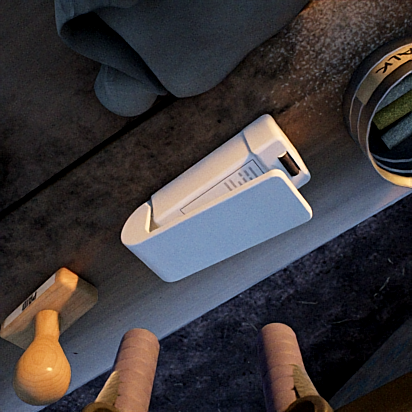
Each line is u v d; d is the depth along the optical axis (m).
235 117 0.322
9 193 0.328
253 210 0.292
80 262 0.362
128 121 0.313
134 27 0.254
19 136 0.310
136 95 0.283
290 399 0.162
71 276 0.355
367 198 0.366
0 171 0.308
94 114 0.309
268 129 0.307
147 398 0.174
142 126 0.317
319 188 0.356
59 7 0.242
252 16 0.256
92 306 0.362
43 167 0.322
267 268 0.386
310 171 0.348
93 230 0.350
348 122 0.321
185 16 0.261
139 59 0.278
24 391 0.312
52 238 0.349
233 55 0.287
